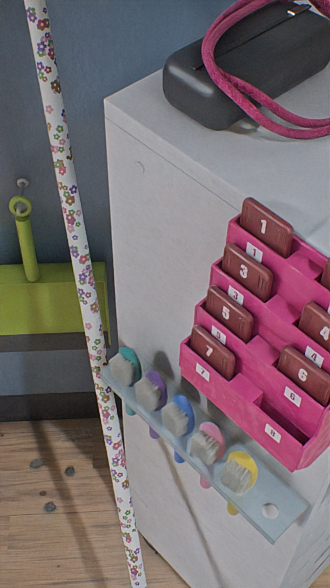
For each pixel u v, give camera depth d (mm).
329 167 596
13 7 870
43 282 1155
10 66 932
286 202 567
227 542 1039
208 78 589
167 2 877
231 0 880
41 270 1179
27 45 910
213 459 776
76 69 941
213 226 628
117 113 647
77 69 941
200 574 1229
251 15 653
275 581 977
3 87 955
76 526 1458
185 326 772
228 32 631
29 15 767
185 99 611
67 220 851
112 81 958
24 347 1315
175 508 1138
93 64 937
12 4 867
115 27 899
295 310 563
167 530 1237
